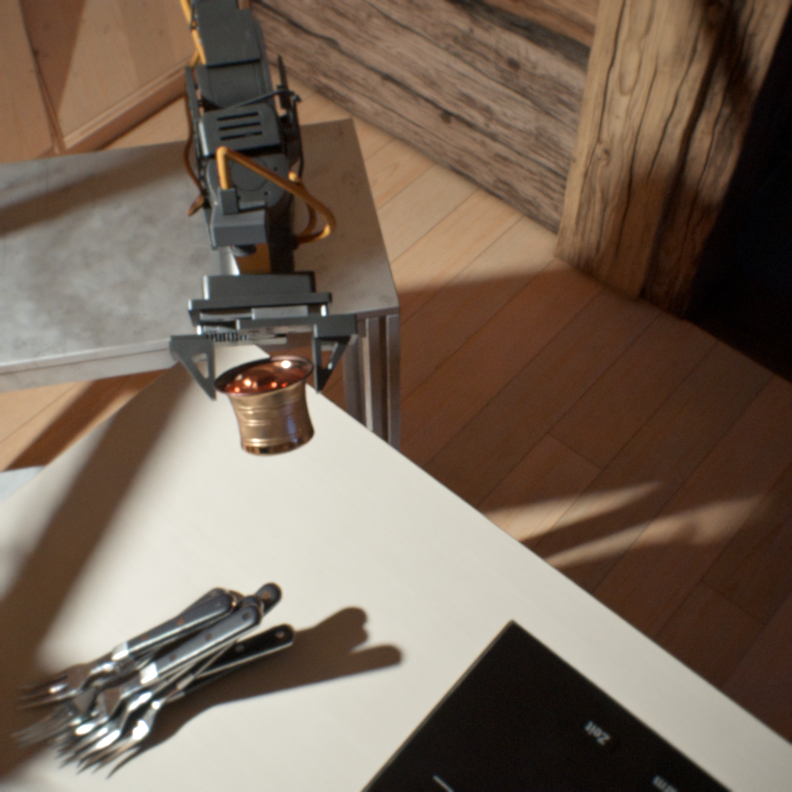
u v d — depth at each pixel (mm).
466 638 890
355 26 2404
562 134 2171
